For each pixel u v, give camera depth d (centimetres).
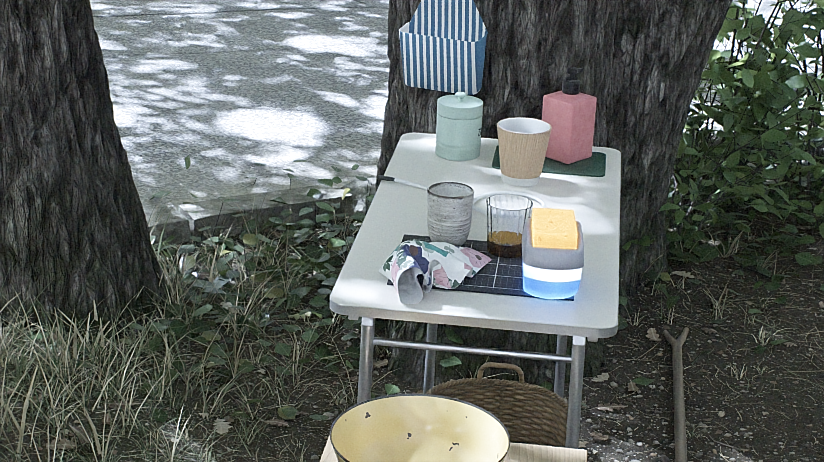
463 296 251.6
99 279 371.5
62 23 356.4
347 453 224.0
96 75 370.5
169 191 463.2
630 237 418.1
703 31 406.1
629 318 413.0
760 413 366.5
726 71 464.8
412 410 230.7
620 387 374.9
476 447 227.2
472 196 265.1
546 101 313.3
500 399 328.4
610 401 369.1
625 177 411.7
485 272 260.1
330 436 217.7
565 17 354.0
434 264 249.7
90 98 367.4
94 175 370.8
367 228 277.6
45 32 353.8
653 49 403.0
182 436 332.8
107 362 358.5
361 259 264.2
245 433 338.7
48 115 358.7
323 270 428.3
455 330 371.0
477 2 349.2
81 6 361.2
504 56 353.5
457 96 312.7
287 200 464.3
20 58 351.9
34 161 359.0
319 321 388.0
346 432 224.5
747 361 391.9
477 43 340.7
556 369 338.5
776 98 453.7
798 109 456.5
